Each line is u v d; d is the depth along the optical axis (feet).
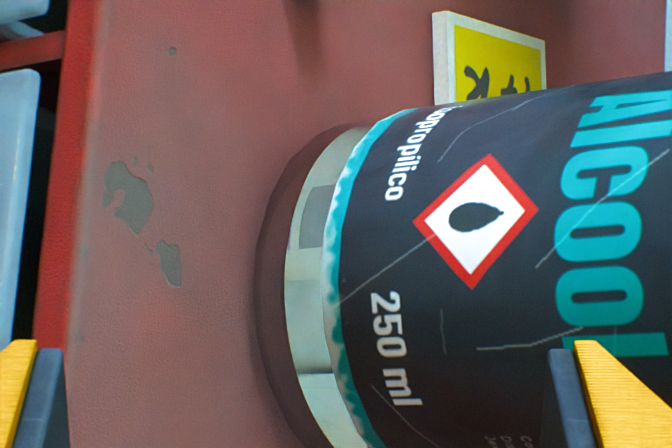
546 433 0.410
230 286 0.785
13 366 0.394
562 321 0.686
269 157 0.817
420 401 0.741
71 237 0.711
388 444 0.771
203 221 0.773
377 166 0.768
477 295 0.710
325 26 0.863
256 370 0.796
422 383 0.735
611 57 1.125
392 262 0.737
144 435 0.730
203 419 0.762
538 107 0.745
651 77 0.736
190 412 0.755
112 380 0.717
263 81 0.817
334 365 0.760
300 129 0.839
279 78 0.828
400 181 0.752
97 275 0.714
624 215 0.674
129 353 0.726
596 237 0.679
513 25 1.021
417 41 0.932
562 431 0.384
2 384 0.386
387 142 0.778
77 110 0.725
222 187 0.786
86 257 0.710
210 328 0.771
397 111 0.911
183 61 0.770
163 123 0.756
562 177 0.699
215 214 0.780
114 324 0.720
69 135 0.725
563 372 0.399
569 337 0.686
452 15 0.945
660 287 0.660
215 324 0.774
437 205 0.732
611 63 1.124
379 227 0.746
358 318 0.747
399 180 0.753
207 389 0.766
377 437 0.770
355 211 0.759
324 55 0.860
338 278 0.753
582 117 0.717
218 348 0.774
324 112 0.856
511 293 0.700
